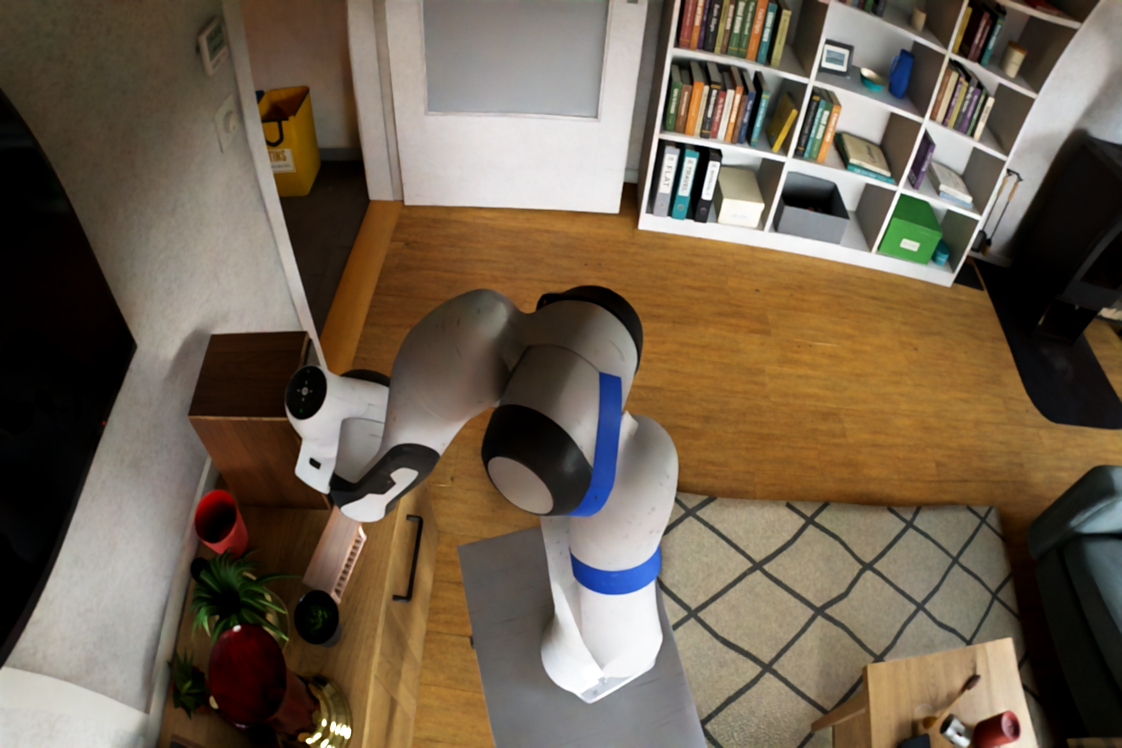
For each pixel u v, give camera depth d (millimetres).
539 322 586
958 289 2662
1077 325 2479
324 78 2468
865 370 2285
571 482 508
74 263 593
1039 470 2054
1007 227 2663
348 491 756
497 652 1060
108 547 754
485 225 2570
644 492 565
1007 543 1850
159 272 901
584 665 952
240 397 928
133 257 809
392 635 1130
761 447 2048
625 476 565
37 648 582
